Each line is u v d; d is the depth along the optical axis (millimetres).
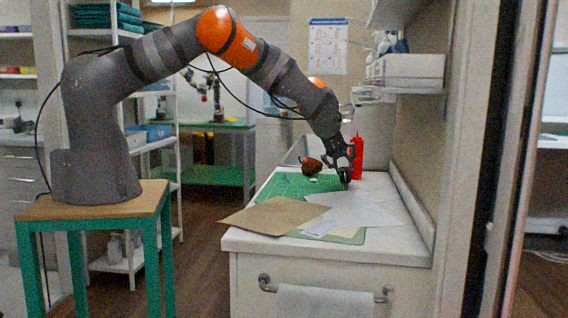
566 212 2978
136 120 2908
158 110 3932
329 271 928
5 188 2467
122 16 2098
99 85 1101
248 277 966
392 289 906
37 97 2933
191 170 4542
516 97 672
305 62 3061
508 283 707
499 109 721
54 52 2032
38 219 1063
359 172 1529
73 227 1085
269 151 3592
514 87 671
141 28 2294
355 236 965
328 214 1119
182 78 4731
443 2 923
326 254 912
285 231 988
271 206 1189
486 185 753
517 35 651
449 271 794
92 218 1086
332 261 922
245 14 4658
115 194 1175
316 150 2826
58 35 2051
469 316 813
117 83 1160
